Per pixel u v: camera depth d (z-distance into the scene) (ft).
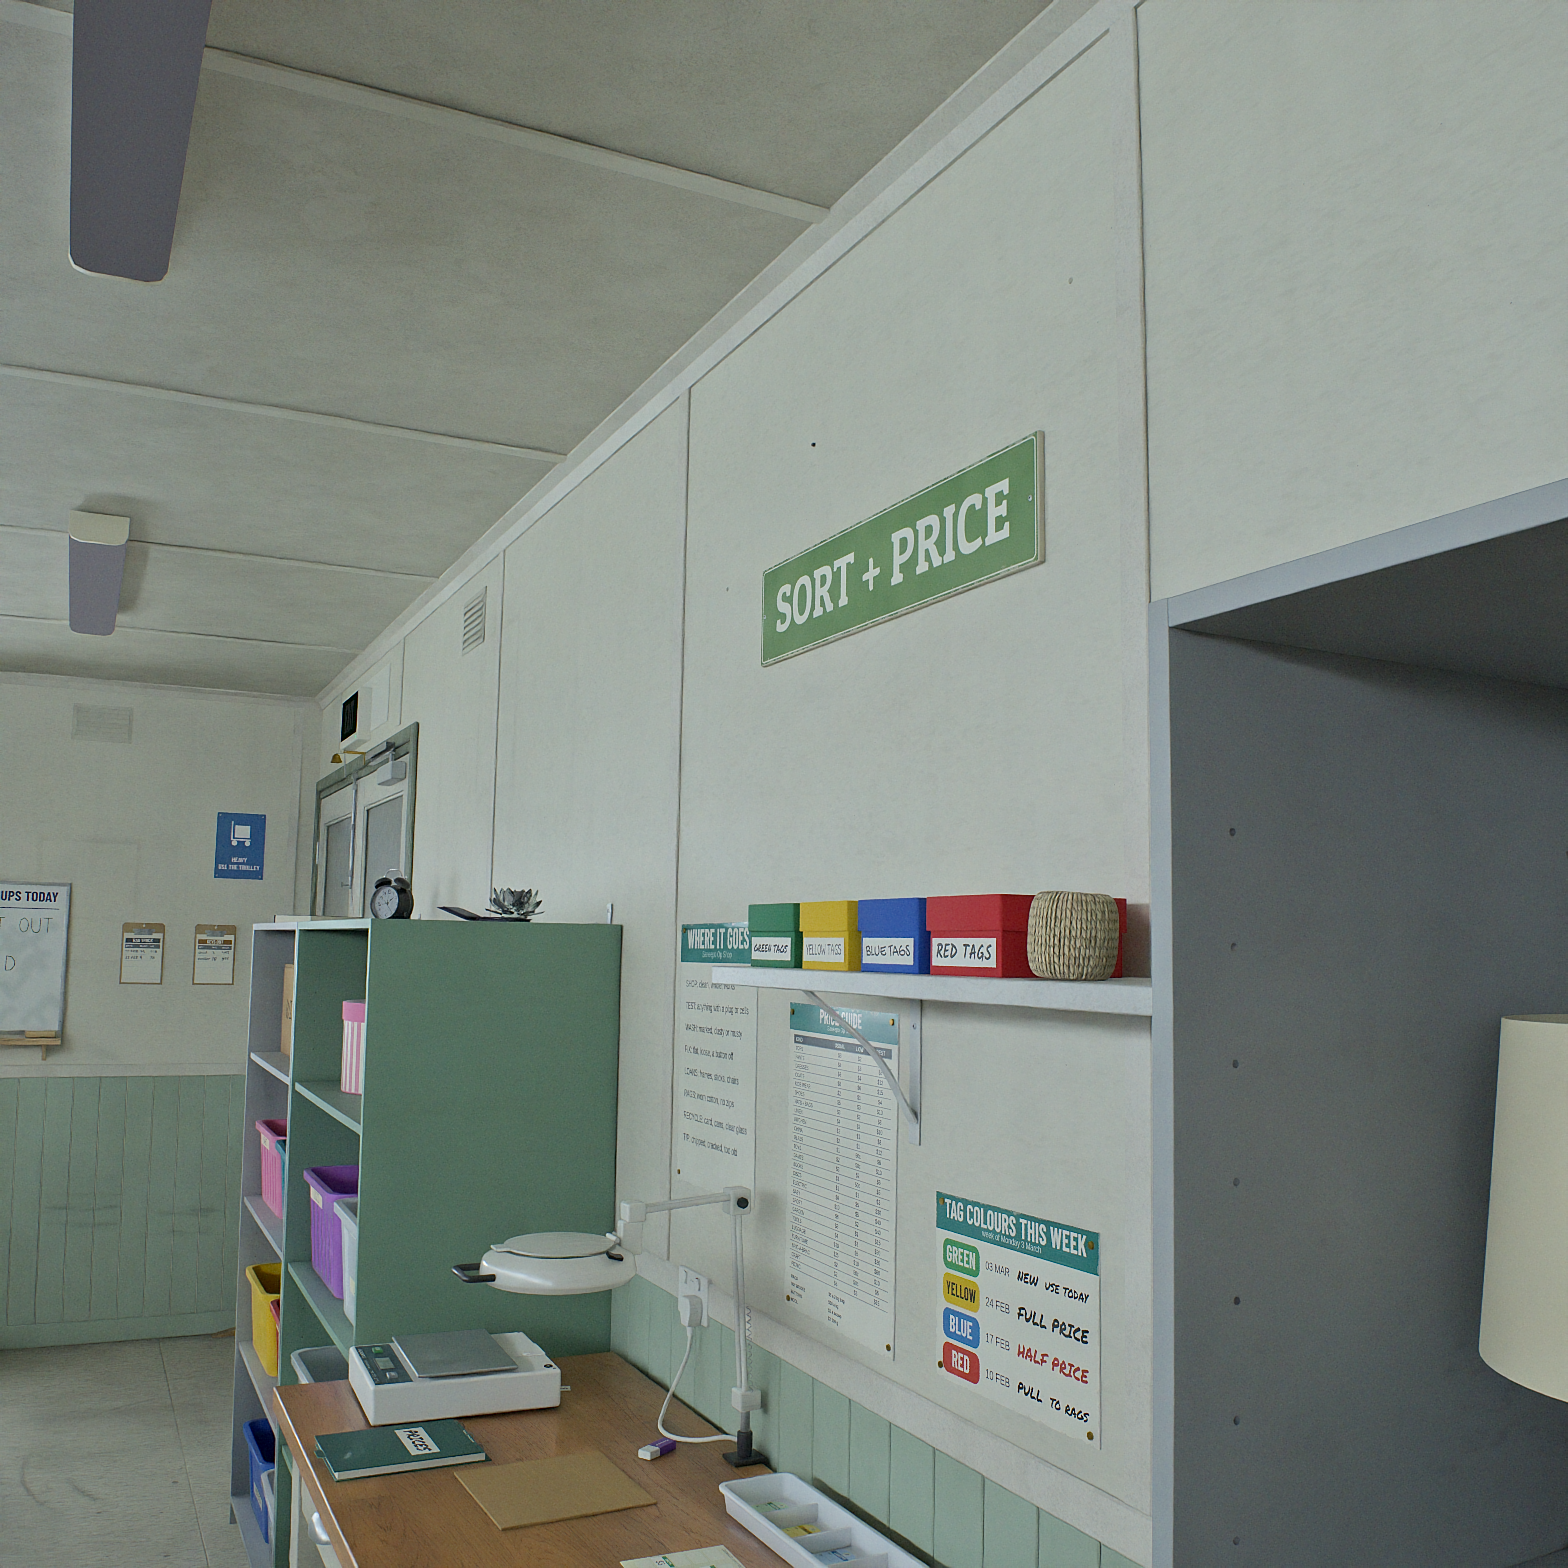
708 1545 5.588
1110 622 4.776
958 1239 5.322
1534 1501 2.837
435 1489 6.100
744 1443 6.527
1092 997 3.615
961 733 5.543
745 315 7.516
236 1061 19.326
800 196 6.422
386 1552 5.437
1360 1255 2.670
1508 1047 2.521
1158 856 2.574
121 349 8.165
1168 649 2.587
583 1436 6.828
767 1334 6.637
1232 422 4.310
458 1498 6.007
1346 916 2.730
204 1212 18.949
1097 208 4.969
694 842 7.838
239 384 8.695
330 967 10.699
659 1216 7.901
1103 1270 4.590
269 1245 13.045
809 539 6.821
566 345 8.092
